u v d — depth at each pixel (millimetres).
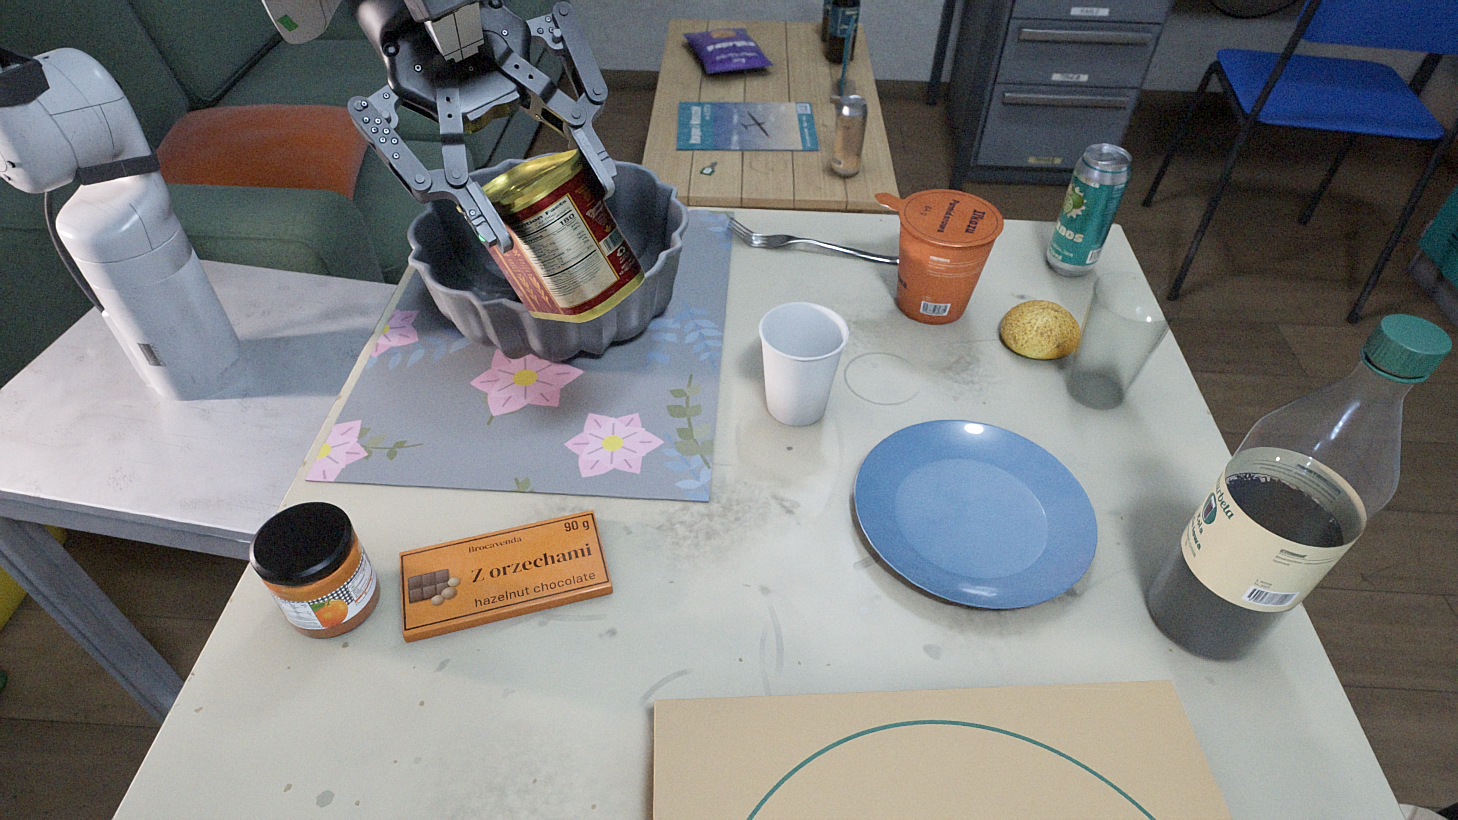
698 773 505
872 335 857
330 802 534
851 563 664
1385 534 1615
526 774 547
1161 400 796
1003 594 632
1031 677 599
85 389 893
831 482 722
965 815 490
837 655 609
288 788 539
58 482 805
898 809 492
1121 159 848
